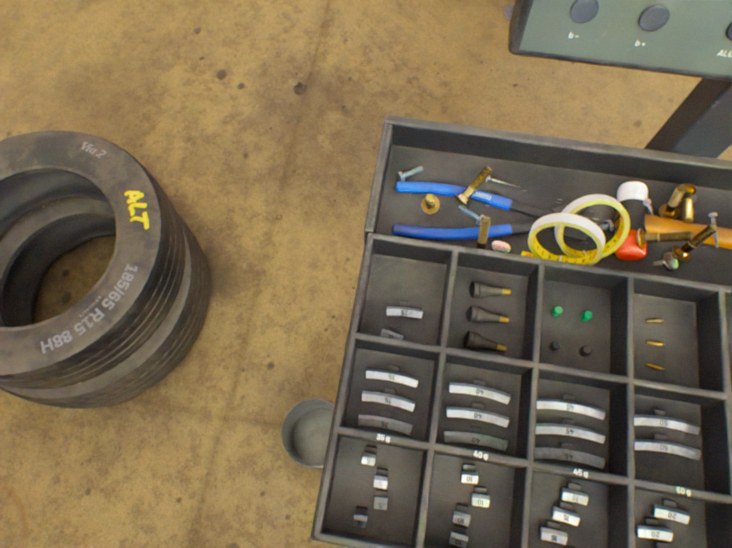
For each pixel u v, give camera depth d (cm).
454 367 61.0
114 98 174.9
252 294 150.6
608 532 54.5
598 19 47.5
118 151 125.6
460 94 173.4
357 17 185.3
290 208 159.9
